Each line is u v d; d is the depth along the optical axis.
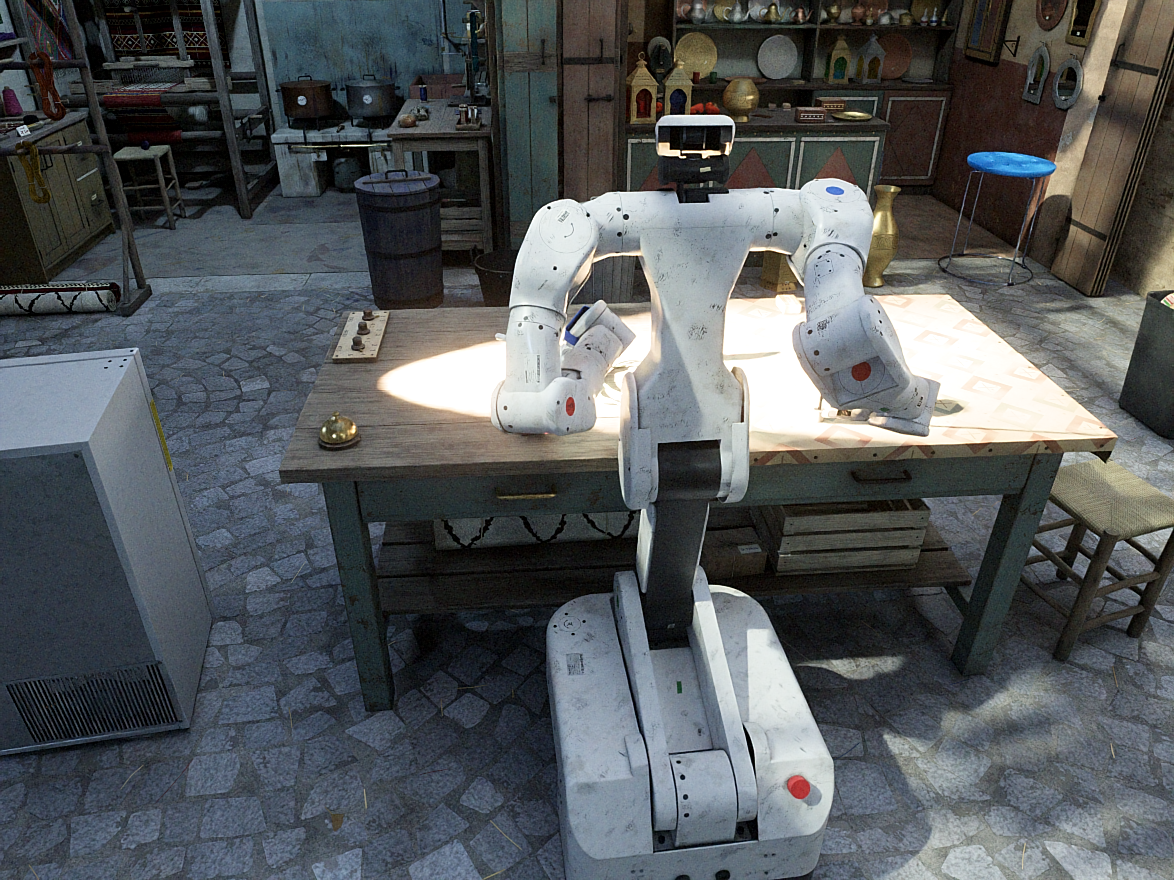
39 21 5.425
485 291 4.302
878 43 6.125
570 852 1.591
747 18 5.988
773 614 2.480
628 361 2.133
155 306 4.503
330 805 1.927
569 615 1.925
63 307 4.365
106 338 4.148
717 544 2.312
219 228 5.685
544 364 1.300
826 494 1.905
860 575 2.316
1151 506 2.188
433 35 6.344
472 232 4.929
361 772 2.006
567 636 1.868
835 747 2.068
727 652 1.827
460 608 2.211
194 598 2.270
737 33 6.035
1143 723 2.124
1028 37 5.107
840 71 6.103
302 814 1.906
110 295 4.405
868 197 4.846
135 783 1.972
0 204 4.509
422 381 2.044
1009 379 2.058
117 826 1.874
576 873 1.602
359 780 1.985
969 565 2.670
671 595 1.790
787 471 1.863
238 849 1.830
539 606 2.228
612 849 1.557
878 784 1.976
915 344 2.231
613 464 1.763
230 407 3.542
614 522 2.378
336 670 2.283
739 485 1.537
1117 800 1.932
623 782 1.555
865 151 4.713
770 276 4.687
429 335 2.275
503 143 4.378
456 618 2.462
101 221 5.417
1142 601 2.326
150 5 6.042
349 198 6.304
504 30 4.019
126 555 1.804
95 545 1.776
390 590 2.261
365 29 6.286
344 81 6.462
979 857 1.814
